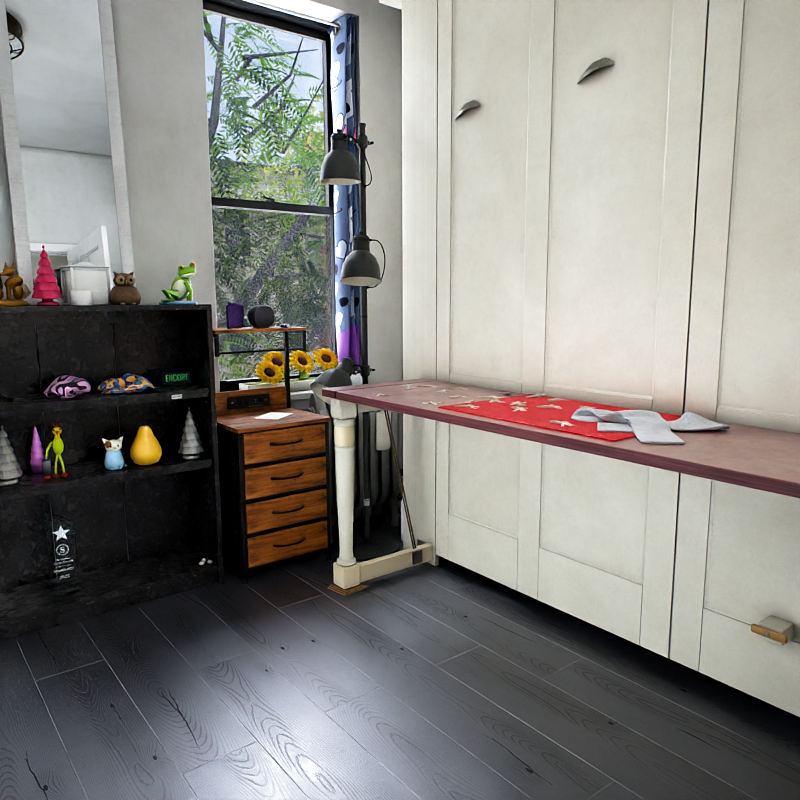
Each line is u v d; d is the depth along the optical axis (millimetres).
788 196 1603
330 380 2650
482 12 2297
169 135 2621
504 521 2449
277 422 2643
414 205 2661
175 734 1717
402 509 3031
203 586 2592
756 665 1766
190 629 2257
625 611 2069
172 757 1631
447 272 2549
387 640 2180
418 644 2154
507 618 2324
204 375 2526
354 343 3261
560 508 2239
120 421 2572
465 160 2428
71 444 2475
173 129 2628
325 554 2907
